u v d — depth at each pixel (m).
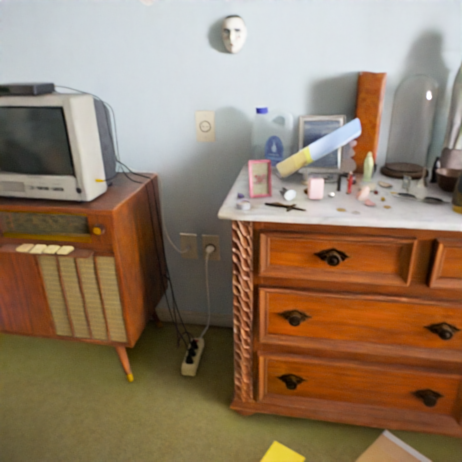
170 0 1.431
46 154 1.303
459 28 1.313
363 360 1.295
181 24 1.456
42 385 1.636
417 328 1.211
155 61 1.524
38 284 1.486
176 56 1.504
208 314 1.947
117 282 1.427
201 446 1.368
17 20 1.554
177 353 1.790
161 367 1.714
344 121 1.404
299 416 1.418
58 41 1.558
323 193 1.256
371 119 1.361
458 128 1.320
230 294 1.886
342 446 1.355
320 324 1.266
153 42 1.498
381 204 1.158
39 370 1.714
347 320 1.243
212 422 1.455
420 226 1.041
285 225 1.155
